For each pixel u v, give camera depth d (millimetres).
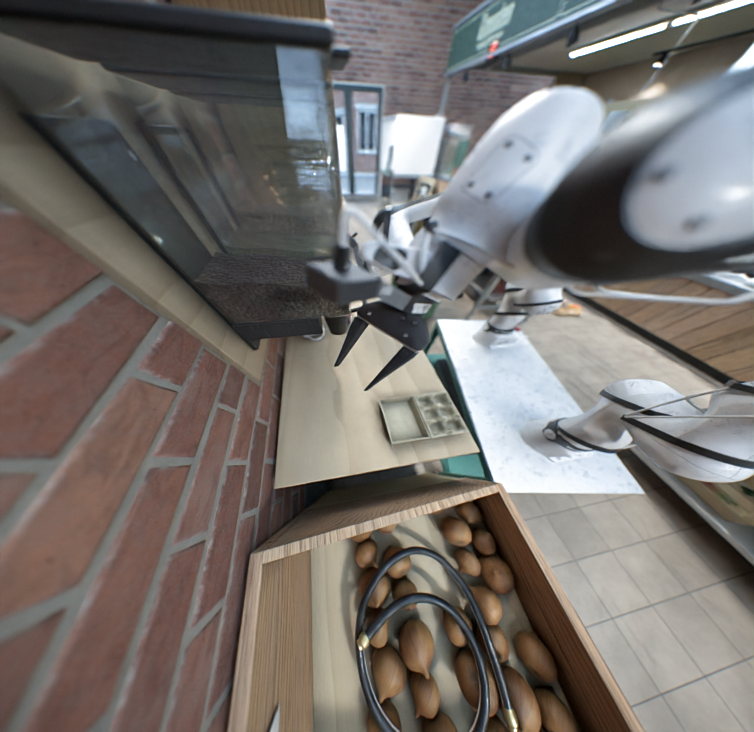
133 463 199
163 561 212
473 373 871
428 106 4701
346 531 371
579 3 1920
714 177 76
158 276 254
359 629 425
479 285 2076
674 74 3077
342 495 767
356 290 141
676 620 791
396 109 4666
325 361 707
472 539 548
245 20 129
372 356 730
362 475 1104
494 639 430
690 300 169
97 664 151
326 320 478
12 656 119
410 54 4049
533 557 426
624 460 1196
